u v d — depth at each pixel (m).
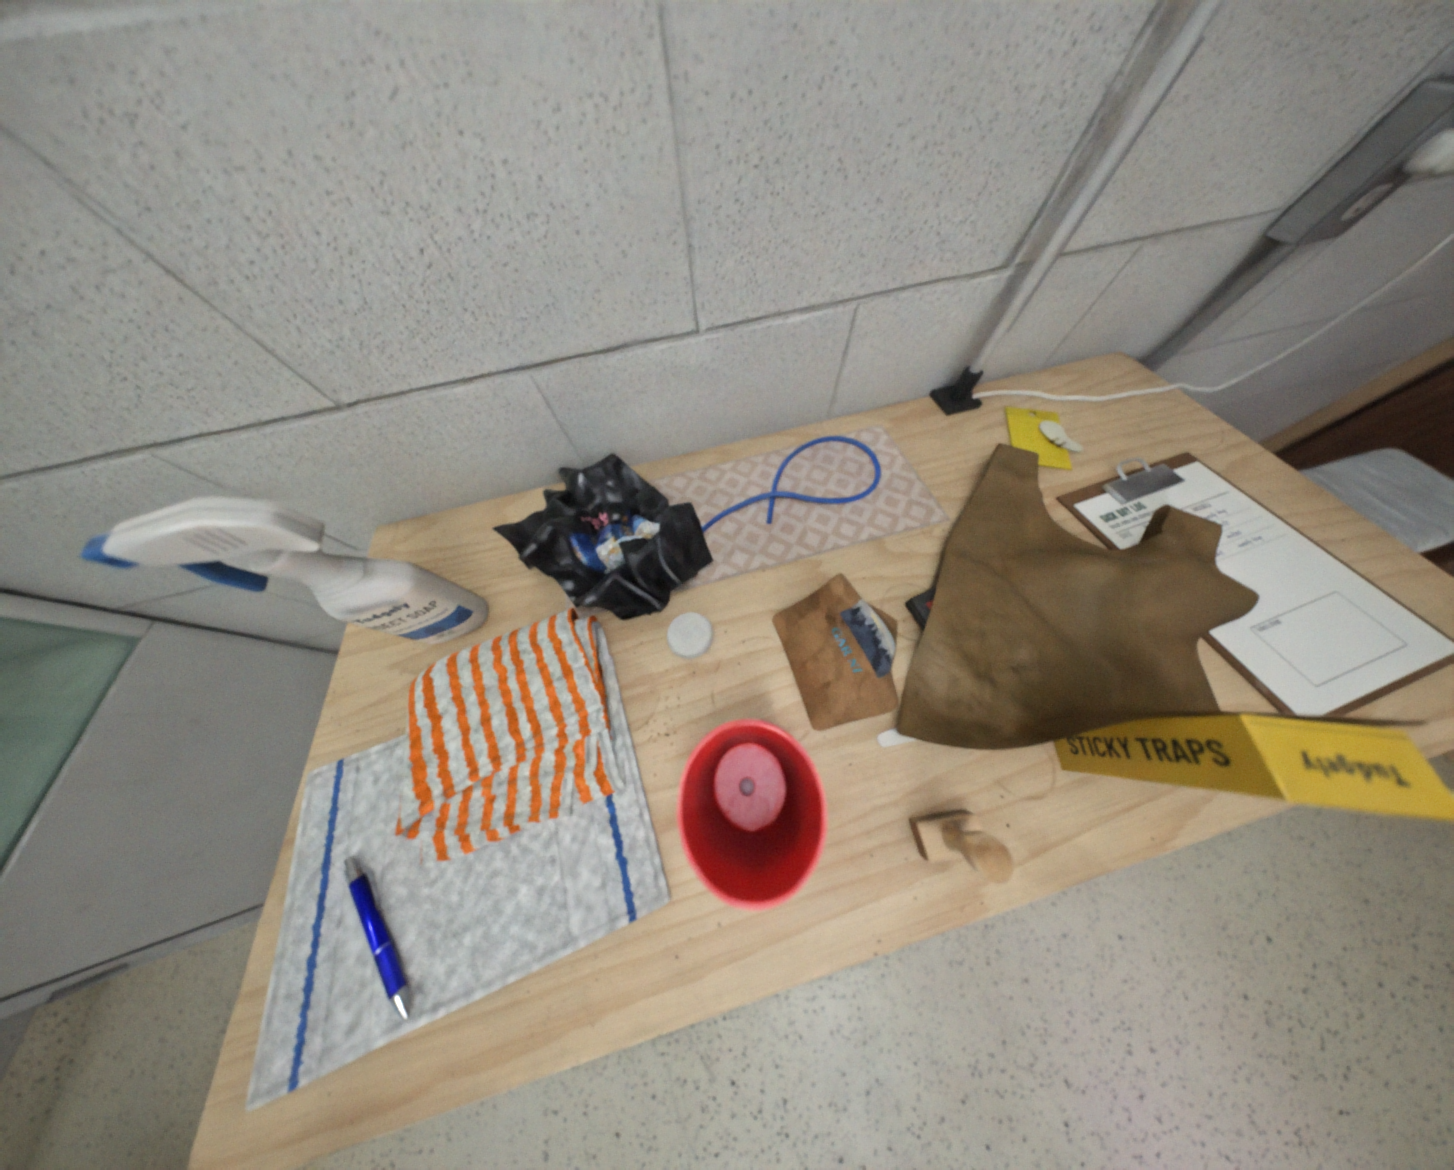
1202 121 0.315
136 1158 0.760
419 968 0.253
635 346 0.357
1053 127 0.291
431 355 0.317
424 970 0.253
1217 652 0.327
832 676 0.308
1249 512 0.392
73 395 0.277
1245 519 0.388
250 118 0.195
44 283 0.226
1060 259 0.395
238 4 0.169
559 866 0.277
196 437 0.325
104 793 0.435
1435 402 0.904
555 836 0.287
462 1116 0.761
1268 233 0.430
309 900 0.276
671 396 0.418
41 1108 0.790
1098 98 0.282
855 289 0.365
